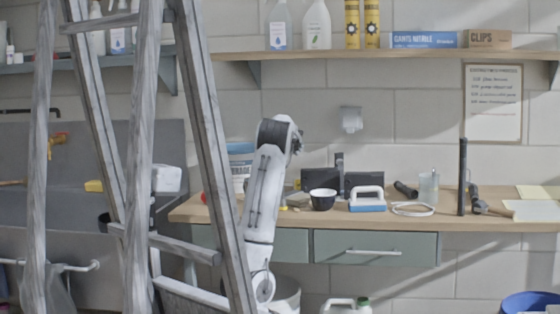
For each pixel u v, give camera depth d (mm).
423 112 2204
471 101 2152
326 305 2103
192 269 2012
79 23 1343
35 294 1407
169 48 2353
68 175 2560
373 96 2231
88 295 1968
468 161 2205
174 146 2422
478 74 2126
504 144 2163
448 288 2322
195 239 1955
